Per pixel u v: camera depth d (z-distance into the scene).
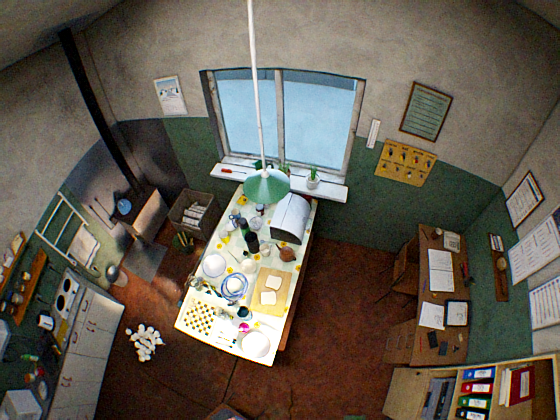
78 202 1.622
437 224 1.919
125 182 2.370
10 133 0.568
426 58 0.831
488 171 1.207
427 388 1.038
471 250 1.629
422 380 1.125
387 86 1.095
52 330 0.992
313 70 1.163
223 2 0.820
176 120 1.766
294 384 1.731
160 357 1.796
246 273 1.668
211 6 0.844
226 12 0.887
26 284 0.833
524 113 0.681
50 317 1.044
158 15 0.865
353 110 1.417
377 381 1.679
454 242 1.742
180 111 1.656
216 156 2.055
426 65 0.868
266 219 1.975
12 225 0.732
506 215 1.142
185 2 0.800
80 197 1.639
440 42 0.701
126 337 1.863
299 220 1.805
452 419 0.589
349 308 2.203
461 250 1.727
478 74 0.719
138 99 1.600
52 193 1.216
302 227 1.820
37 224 1.045
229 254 1.780
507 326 0.792
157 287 2.304
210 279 1.650
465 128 1.063
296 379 1.764
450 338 1.252
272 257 1.766
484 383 0.552
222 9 0.867
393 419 1.249
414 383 1.206
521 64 0.471
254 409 1.545
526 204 0.877
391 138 1.394
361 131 1.436
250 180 1.157
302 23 0.905
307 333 2.062
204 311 1.488
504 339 0.764
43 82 0.707
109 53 1.110
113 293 2.182
